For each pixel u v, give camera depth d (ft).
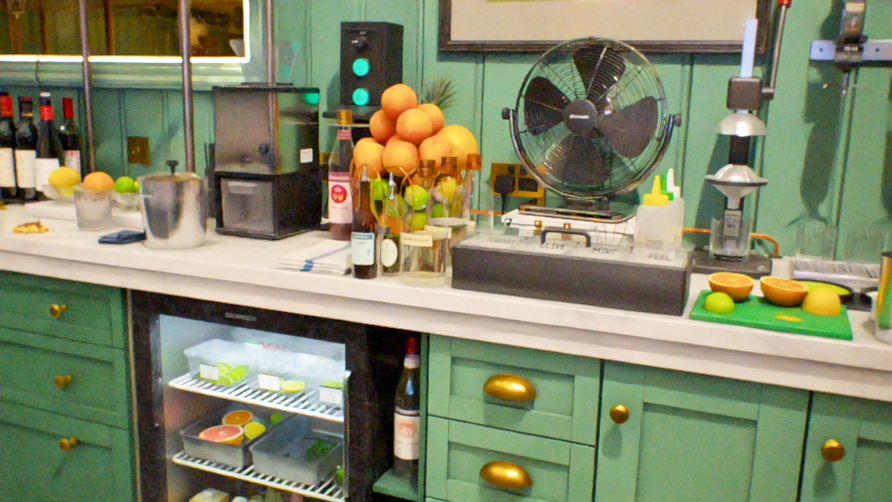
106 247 5.596
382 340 5.181
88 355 5.922
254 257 5.392
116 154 8.266
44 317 6.066
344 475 5.047
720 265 5.241
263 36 7.196
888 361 3.745
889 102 5.498
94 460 6.127
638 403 4.352
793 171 5.809
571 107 5.587
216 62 7.508
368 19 6.900
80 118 8.391
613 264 4.265
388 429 5.414
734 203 5.357
